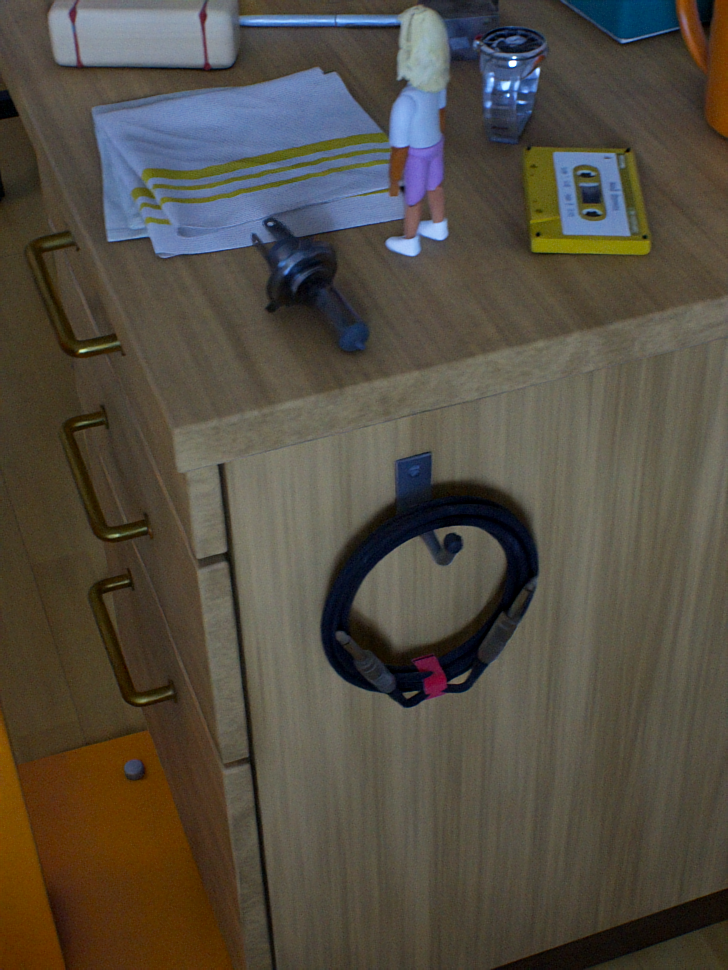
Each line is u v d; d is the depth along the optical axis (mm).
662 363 967
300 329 842
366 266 885
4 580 1780
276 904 1162
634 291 861
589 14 1096
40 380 2055
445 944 1272
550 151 955
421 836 1173
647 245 884
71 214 945
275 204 922
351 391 804
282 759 1067
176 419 788
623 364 957
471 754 1135
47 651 1697
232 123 992
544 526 1018
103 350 997
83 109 1030
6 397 2030
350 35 1101
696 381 987
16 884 1285
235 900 1165
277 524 938
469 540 1002
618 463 1007
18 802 1228
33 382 2053
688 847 1310
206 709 1057
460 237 905
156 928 1423
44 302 1033
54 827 1508
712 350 976
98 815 1517
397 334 837
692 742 1221
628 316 844
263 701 1026
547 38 1090
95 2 1055
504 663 1087
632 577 1079
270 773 1071
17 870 1275
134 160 948
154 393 807
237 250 901
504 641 1001
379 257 892
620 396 972
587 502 1019
